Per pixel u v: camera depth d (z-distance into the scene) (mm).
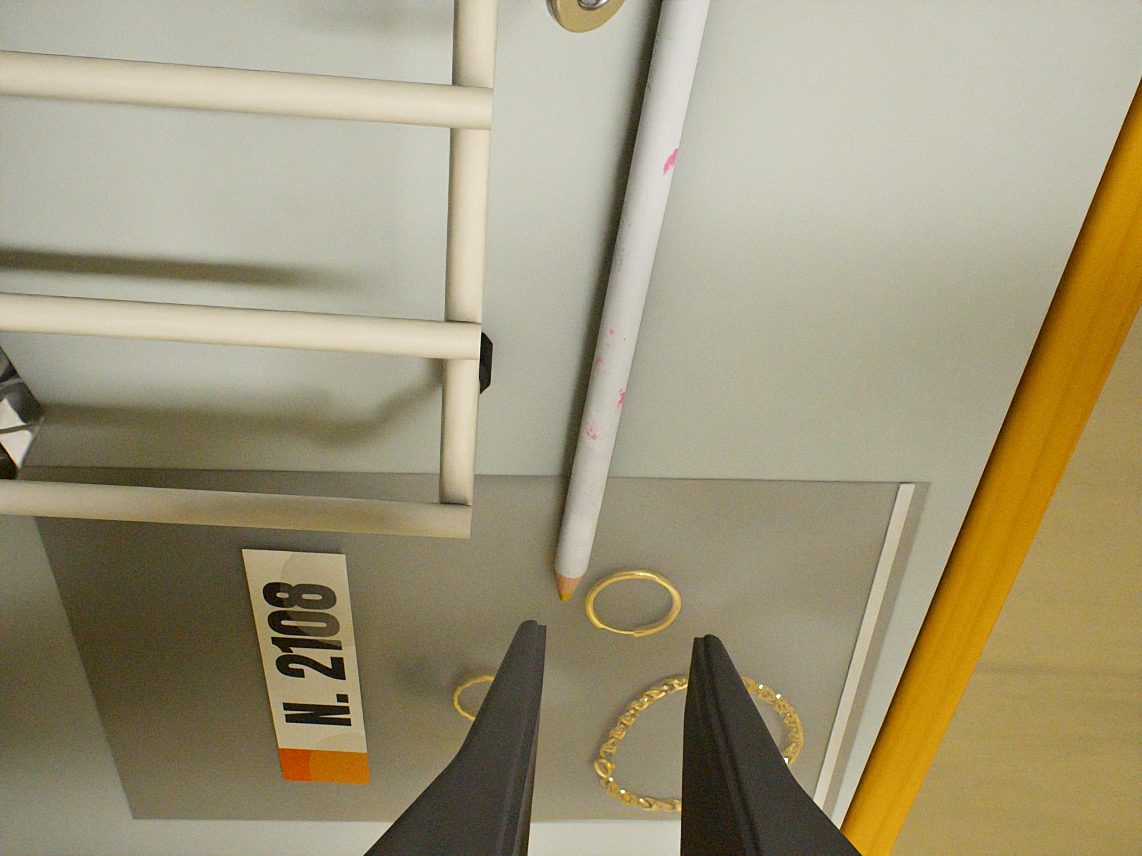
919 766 393
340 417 300
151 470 309
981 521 325
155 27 238
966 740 525
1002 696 545
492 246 270
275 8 236
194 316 198
